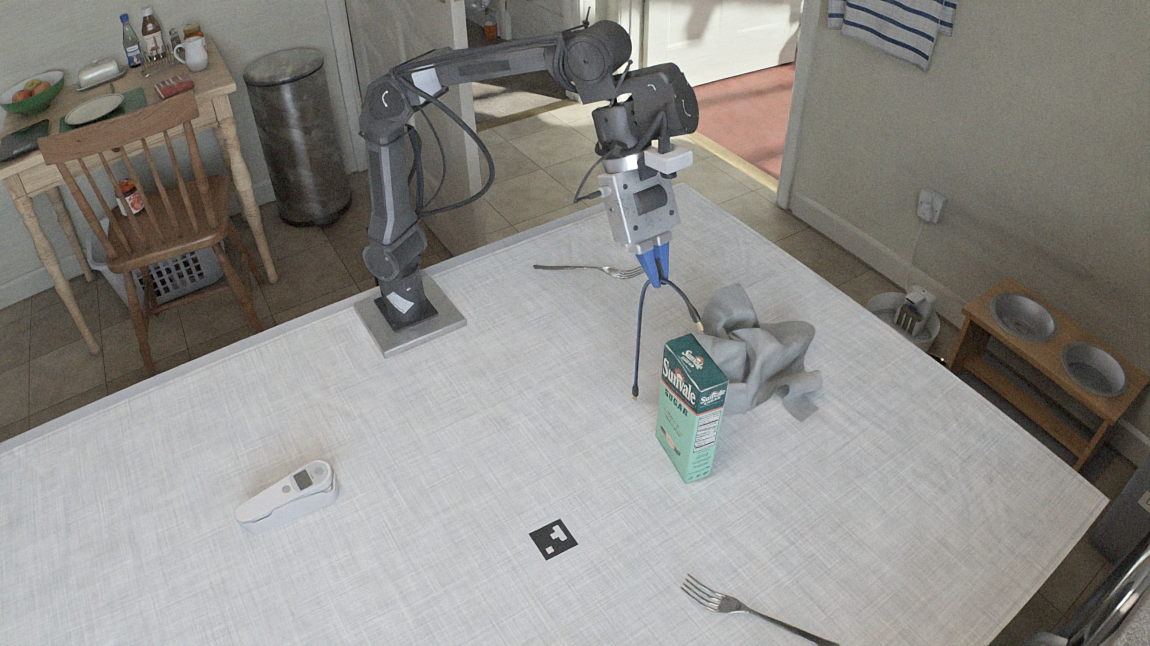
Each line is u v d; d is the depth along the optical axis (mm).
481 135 3244
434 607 799
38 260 2411
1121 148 1522
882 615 768
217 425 1009
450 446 982
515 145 3161
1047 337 1716
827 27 2126
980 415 992
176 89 1909
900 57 1959
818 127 2453
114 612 765
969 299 2148
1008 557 808
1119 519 1457
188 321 2308
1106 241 1651
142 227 1940
